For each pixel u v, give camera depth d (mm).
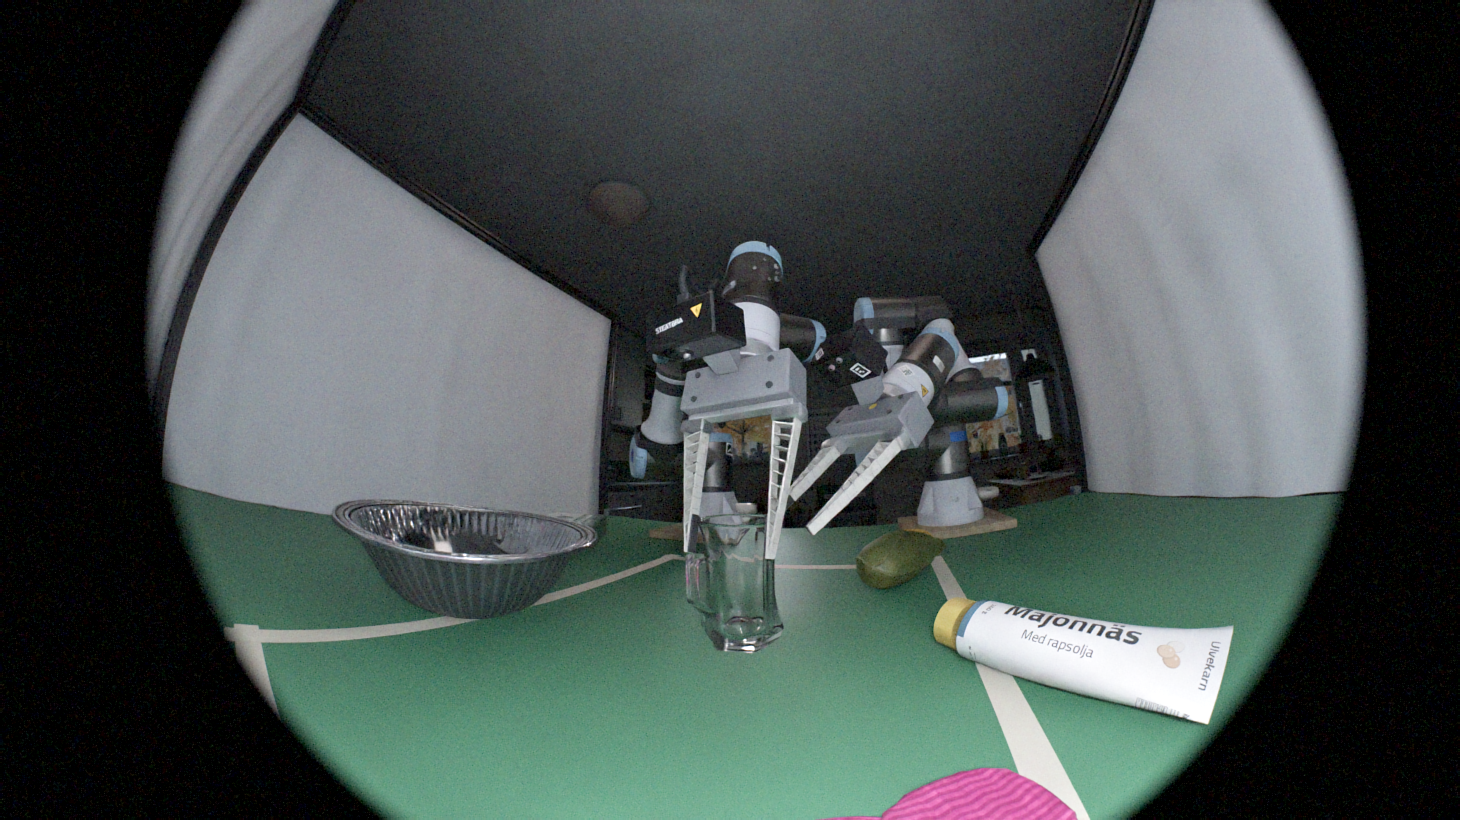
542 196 1694
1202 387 257
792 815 59
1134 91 278
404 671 90
